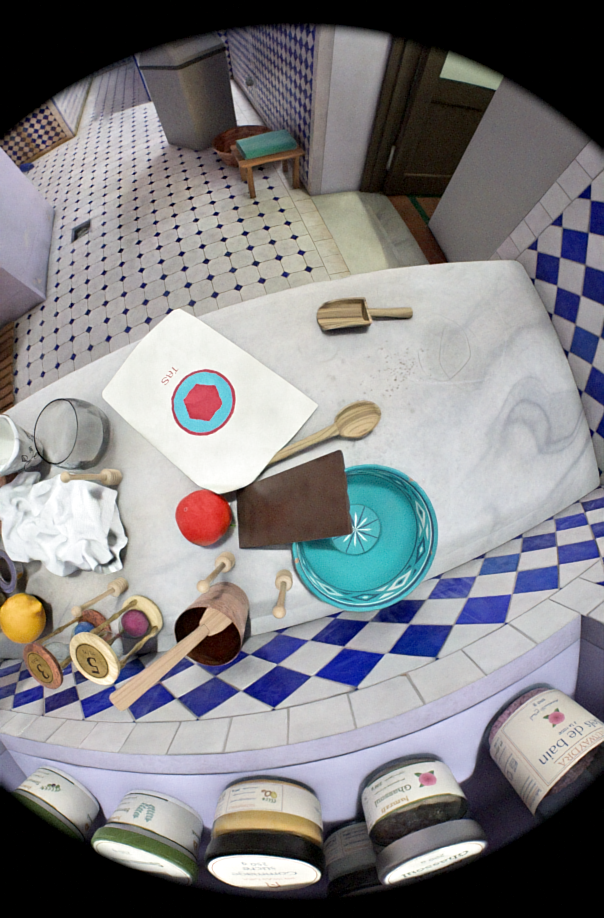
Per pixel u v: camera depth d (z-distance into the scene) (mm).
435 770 137
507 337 382
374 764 159
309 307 382
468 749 159
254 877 84
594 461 373
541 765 95
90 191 1262
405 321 381
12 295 1038
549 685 162
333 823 154
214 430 371
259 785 145
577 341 348
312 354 378
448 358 379
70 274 1223
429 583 354
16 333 1206
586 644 156
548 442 374
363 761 159
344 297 383
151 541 365
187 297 1209
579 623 165
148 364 372
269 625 360
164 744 172
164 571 363
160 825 120
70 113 1155
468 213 914
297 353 378
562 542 286
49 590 359
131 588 362
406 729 161
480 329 382
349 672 233
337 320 372
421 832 88
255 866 86
